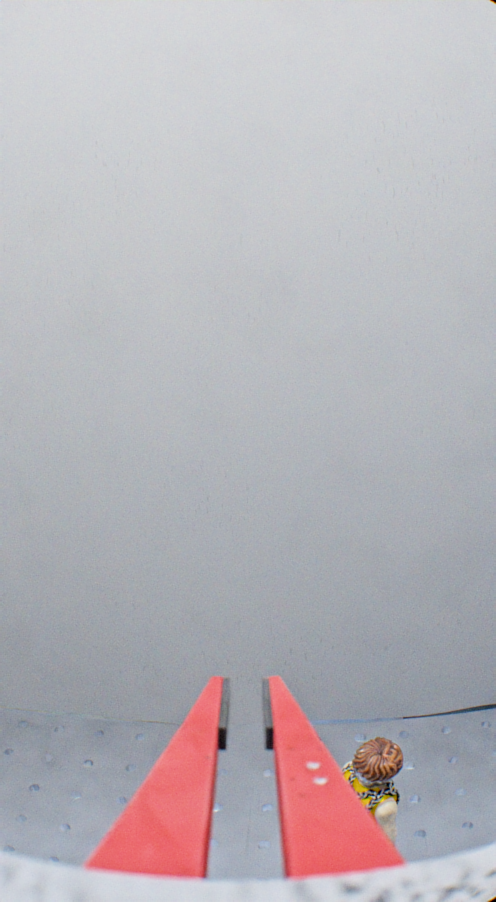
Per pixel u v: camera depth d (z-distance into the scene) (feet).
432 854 1.440
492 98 1.419
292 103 1.486
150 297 1.678
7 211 1.632
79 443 1.841
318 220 1.593
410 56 1.393
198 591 1.971
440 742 1.947
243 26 1.405
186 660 2.066
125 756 2.003
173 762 0.358
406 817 1.627
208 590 1.969
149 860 0.241
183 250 1.634
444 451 1.769
